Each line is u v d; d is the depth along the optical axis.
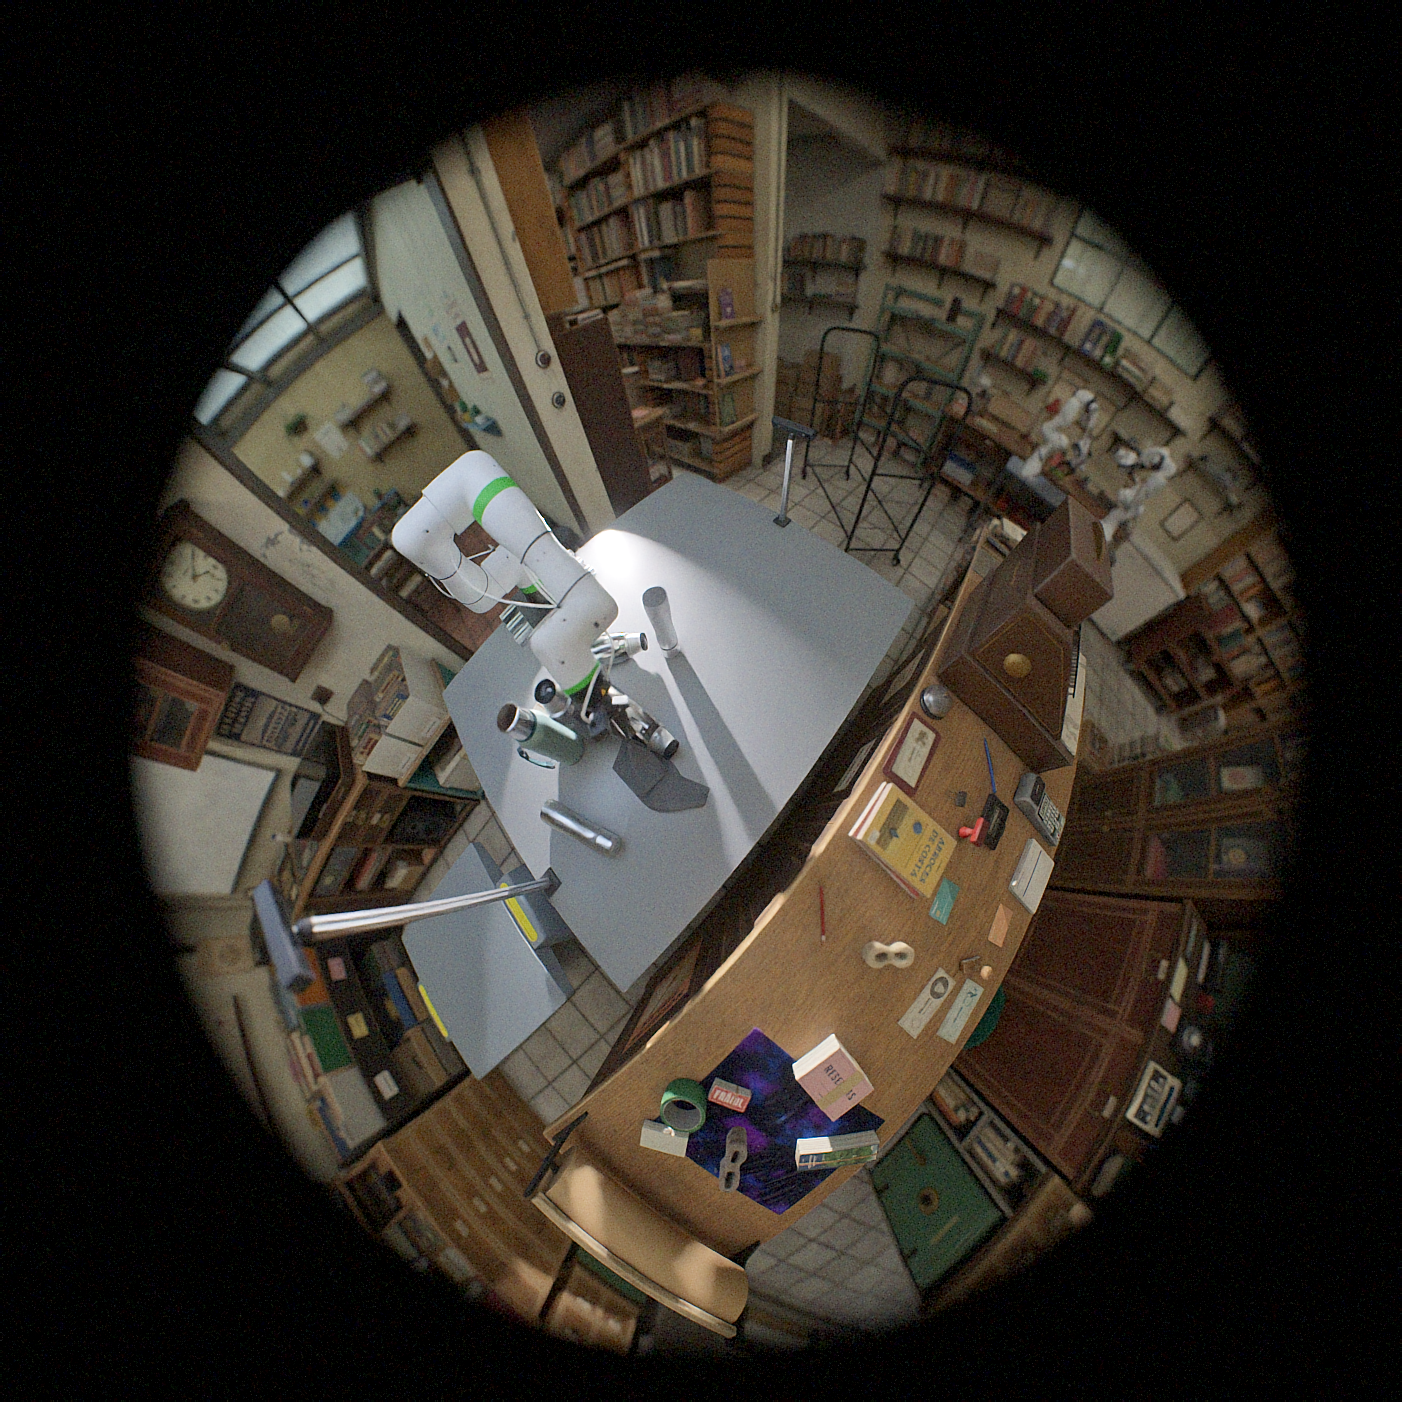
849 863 0.554
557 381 0.916
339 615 0.726
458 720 0.908
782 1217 0.256
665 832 0.753
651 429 1.590
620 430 1.452
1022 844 0.515
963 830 0.530
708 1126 0.370
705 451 2.370
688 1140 0.357
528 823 0.775
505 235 0.342
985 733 0.617
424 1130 0.448
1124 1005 0.367
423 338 0.980
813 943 0.506
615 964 0.640
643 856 0.735
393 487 2.125
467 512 0.456
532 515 0.508
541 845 0.752
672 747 0.769
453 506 0.422
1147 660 1.380
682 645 0.936
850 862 0.554
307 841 0.709
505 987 0.628
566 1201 0.198
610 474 1.623
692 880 0.709
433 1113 0.539
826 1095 0.354
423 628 1.117
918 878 0.487
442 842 1.445
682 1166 0.329
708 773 0.799
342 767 0.762
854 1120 0.350
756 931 0.529
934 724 0.636
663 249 0.981
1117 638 1.586
